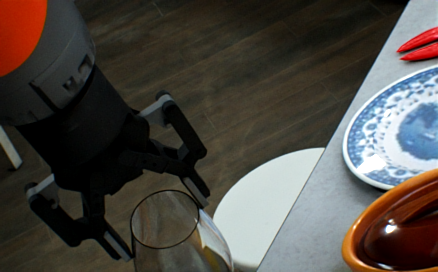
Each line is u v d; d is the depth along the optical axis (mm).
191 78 3649
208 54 3736
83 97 806
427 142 1455
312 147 3087
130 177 881
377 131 1505
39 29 750
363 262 1215
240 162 3158
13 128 3826
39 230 3260
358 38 3461
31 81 764
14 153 3581
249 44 3687
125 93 3733
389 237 1196
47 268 3093
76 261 3069
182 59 3776
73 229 886
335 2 3698
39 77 765
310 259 1373
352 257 1212
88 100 810
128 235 3076
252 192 2041
